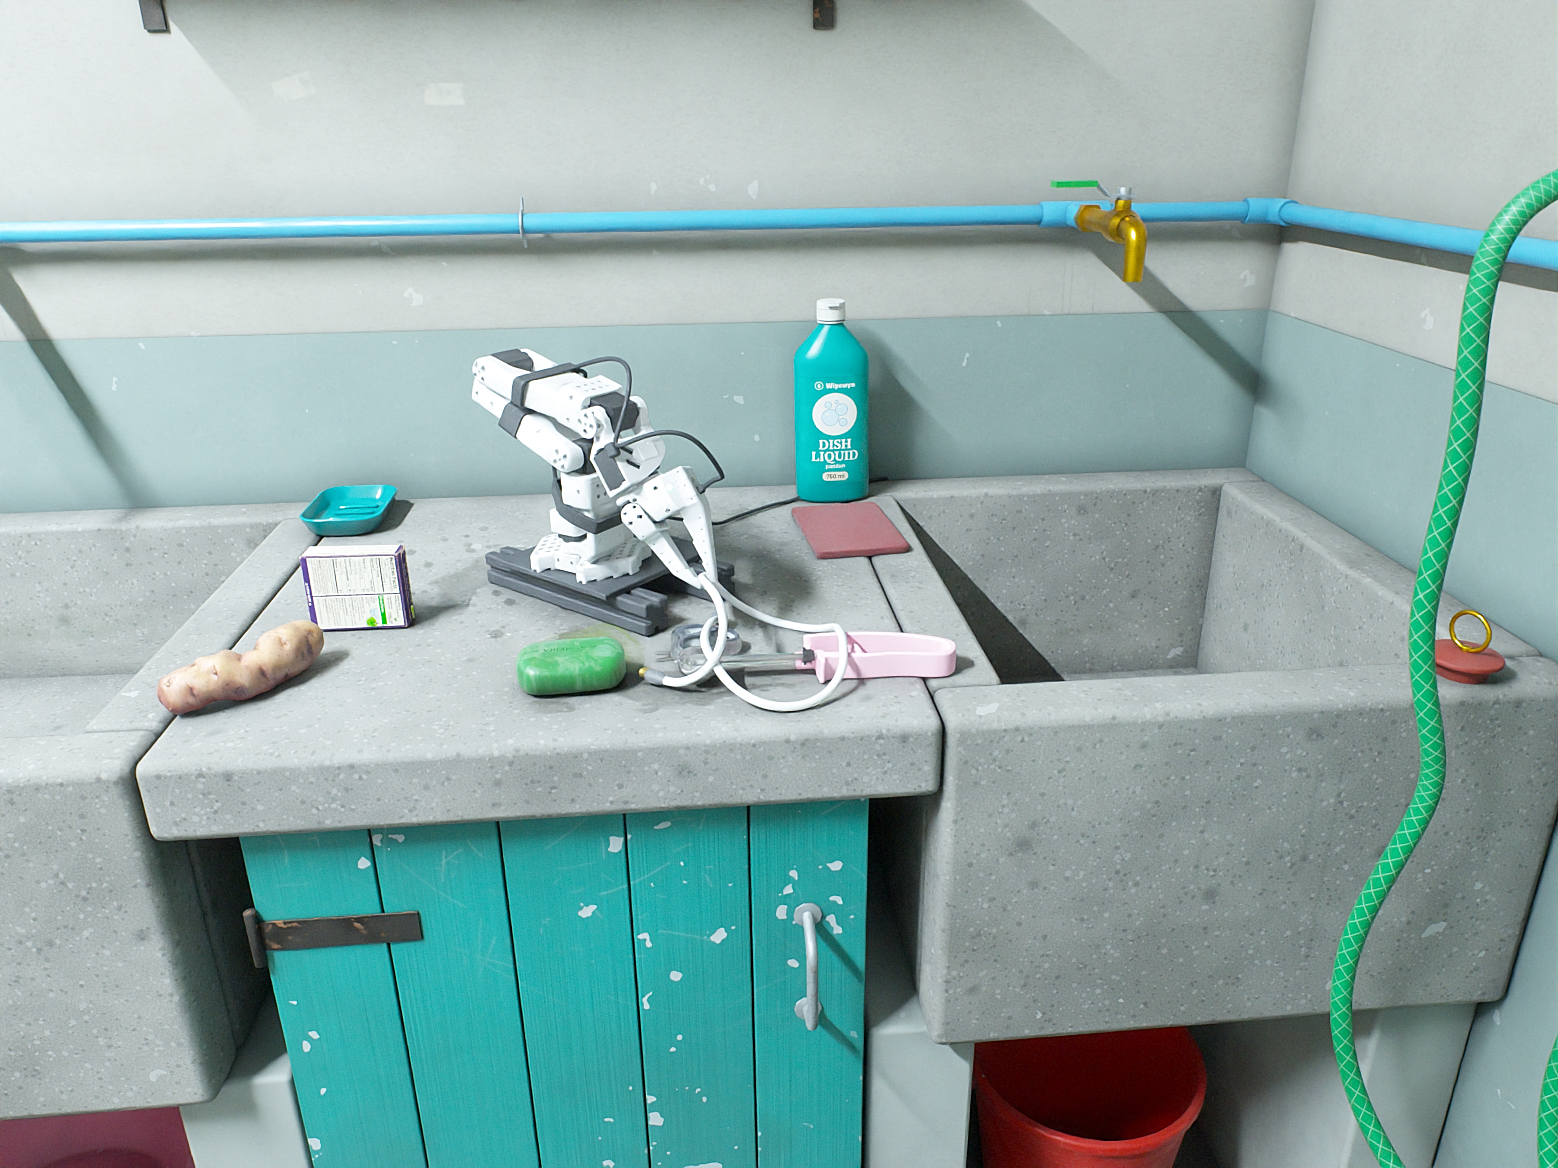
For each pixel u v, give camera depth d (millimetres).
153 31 1185
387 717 882
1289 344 1363
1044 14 1260
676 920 941
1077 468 1462
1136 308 1394
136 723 878
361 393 1341
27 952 868
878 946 1119
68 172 1227
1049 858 926
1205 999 999
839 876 940
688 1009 977
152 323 1293
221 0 1181
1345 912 977
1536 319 972
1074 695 904
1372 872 891
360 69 1217
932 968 970
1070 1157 1207
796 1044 1003
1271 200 1323
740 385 1380
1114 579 1456
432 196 1271
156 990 892
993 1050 1405
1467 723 915
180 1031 909
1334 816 937
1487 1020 1067
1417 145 1117
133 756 836
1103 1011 993
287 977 925
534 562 1057
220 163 1238
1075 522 1422
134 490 1359
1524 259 932
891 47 1258
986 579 1439
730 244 1321
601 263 1315
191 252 1269
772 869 931
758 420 1399
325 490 1339
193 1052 919
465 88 1233
